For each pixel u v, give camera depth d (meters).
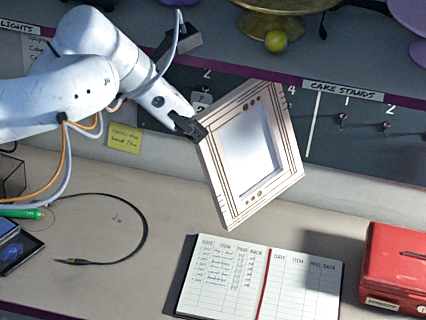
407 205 1.776
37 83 1.046
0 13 1.383
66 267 1.653
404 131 1.643
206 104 1.676
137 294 1.613
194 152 1.822
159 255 1.695
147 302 1.600
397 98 1.293
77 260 1.654
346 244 1.760
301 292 1.632
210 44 1.360
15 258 1.658
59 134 1.882
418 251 1.645
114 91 1.123
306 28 1.421
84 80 1.079
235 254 1.695
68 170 1.000
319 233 1.778
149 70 1.246
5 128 1.047
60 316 1.569
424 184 1.714
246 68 1.323
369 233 1.680
